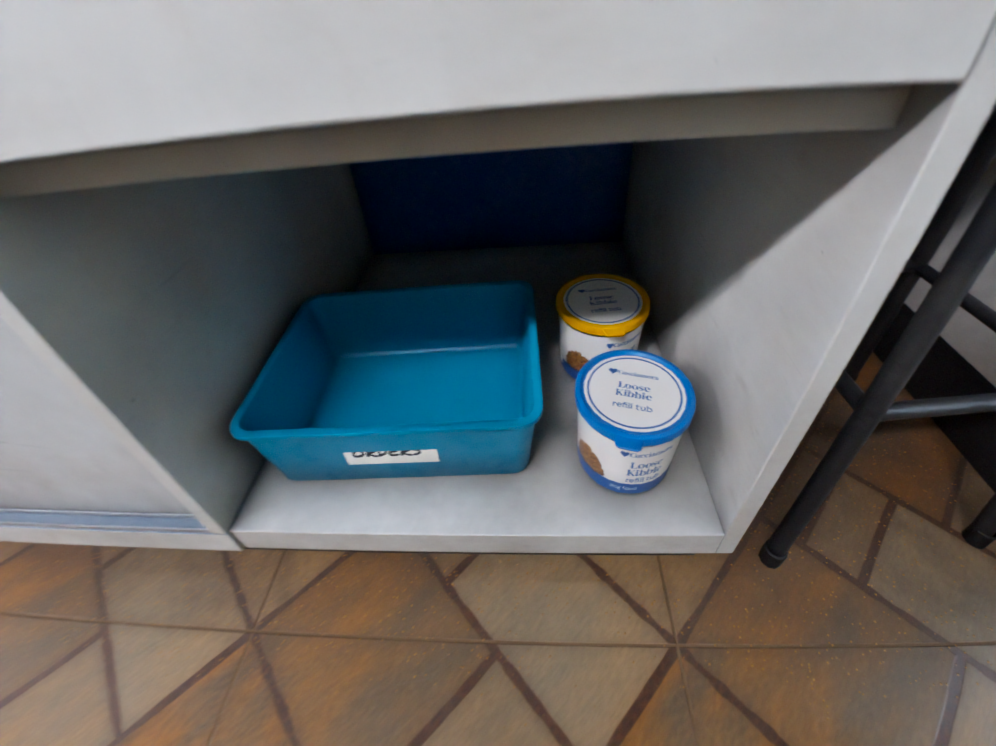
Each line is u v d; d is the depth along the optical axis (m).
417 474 0.454
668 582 0.492
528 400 0.459
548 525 0.411
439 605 0.495
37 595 0.537
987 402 0.357
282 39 0.161
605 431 0.369
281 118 0.180
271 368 0.470
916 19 0.146
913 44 0.151
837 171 0.233
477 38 0.159
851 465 0.579
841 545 0.503
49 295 0.272
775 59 0.157
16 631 0.505
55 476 0.416
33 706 0.445
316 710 0.429
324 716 0.425
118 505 0.447
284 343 0.500
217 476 0.421
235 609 0.509
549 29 0.156
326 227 0.661
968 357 0.562
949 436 0.592
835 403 0.660
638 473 0.397
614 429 0.367
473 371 0.574
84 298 0.295
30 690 0.457
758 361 0.325
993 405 0.357
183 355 0.383
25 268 0.258
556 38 0.157
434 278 0.769
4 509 0.467
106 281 0.311
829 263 0.243
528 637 0.463
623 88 0.166
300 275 0.584
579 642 0.456
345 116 0.178
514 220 0.799
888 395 0.344
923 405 0.360
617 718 0.405
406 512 0.434
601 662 0.440
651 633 0.456
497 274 0.761
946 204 0.467
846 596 0.462
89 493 0.434
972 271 0.280
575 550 0.420
